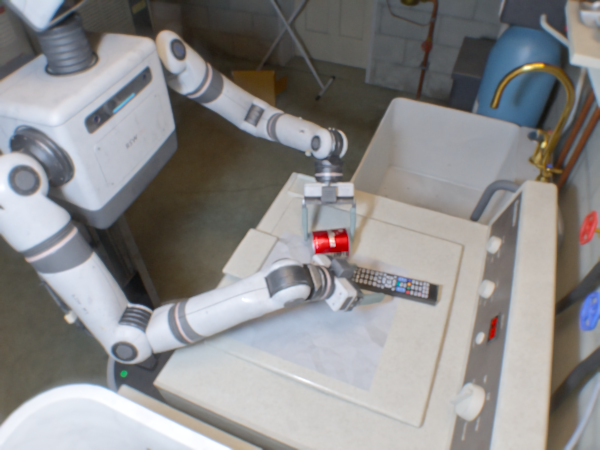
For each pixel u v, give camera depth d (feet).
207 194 8.365
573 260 3.361
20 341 6.261
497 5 8.687
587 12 2.608
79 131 2.266
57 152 2.231
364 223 3.609
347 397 2.638
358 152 9.203
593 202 3.274
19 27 8.118
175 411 2.638
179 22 11.904
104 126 2.425
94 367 6.001
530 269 2.647
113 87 2.411
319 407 2.658
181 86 3.330
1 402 5.634
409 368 2.756
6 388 5.769
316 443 2.507
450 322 3.064
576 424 2.431
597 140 3.564
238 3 10.980
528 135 4.817
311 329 2.953
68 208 2.662
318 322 2.989
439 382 2.753
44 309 6.640
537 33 4.617
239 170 8.834
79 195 2.505
